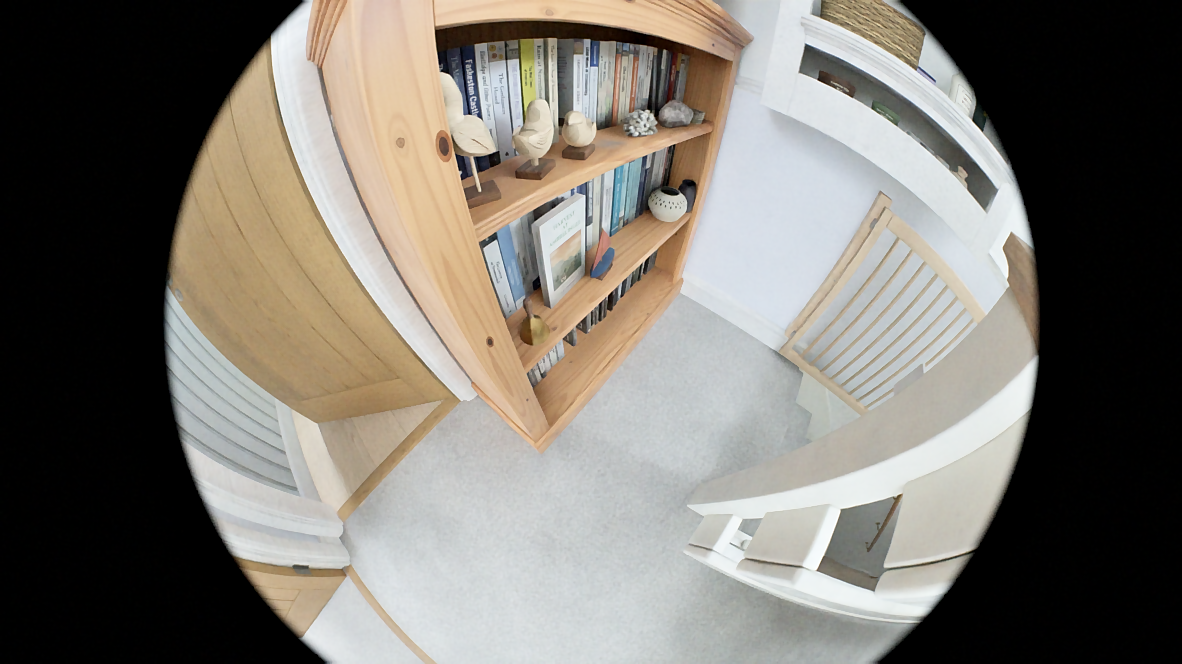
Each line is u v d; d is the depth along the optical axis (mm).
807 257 774
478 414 891
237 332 304
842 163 510
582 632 475
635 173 699
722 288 1111
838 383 946
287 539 258
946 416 103
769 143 628
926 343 544
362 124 128
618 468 813
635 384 992
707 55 519
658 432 887
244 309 291
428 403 895
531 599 537
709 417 919
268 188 197
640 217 859
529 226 521
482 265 292
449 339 502
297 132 168
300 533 341
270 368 448
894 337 651
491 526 671
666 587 574
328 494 595
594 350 965
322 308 433
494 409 831
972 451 67
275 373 471
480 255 282
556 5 146
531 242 552
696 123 617
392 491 679
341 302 449
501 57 259
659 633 470
